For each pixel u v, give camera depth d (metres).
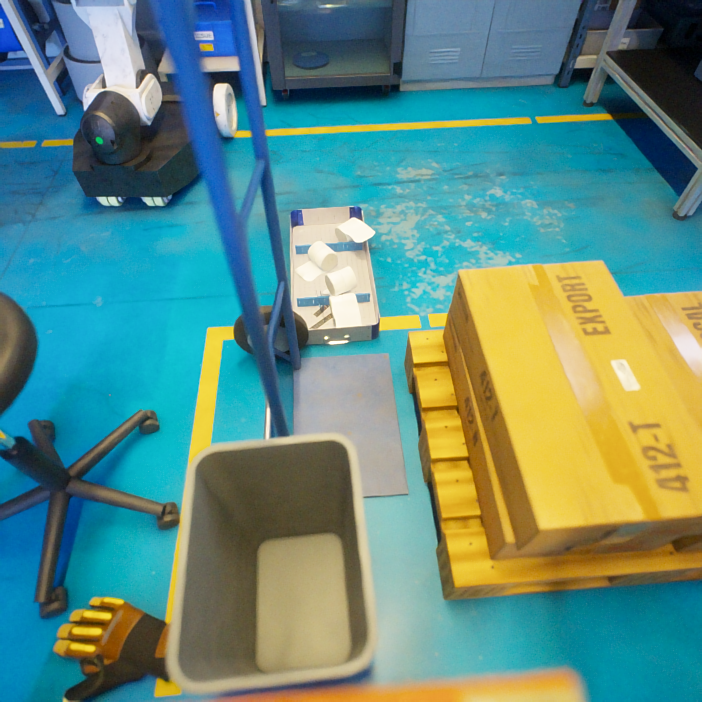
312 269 1.545
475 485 0.956
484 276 0.981
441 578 0.976
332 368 1.306
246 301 0.568
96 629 0.914
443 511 0.934
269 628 0.935
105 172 1.613
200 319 1.429
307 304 1.440
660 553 0.883
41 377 1.308
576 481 0.716
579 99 2.219
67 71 2.356
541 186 1.813
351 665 0.552
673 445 0.750
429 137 2.033
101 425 1.217
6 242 1.651
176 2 0.327
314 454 0.760
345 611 0.952
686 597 0.965
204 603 0.673
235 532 0.875
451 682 0.885
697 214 1.701
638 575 0.890
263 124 0.756
